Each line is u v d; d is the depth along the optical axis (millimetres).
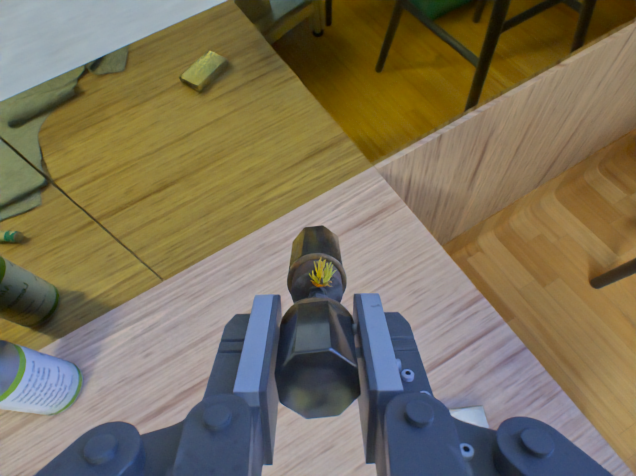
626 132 1017
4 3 177
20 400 370
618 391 863
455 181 698
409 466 67
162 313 473
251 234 510
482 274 1011
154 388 435
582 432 377
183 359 446
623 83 755
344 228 500
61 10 190
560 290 973
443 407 77
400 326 106
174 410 423
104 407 431
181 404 425
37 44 195
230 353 98
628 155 1122
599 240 1020
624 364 886
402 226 494
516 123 648
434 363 418
